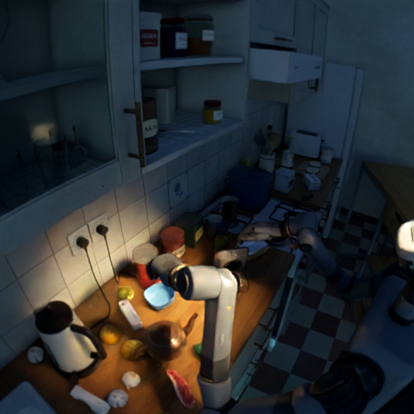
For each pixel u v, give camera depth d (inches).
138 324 34.94
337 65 78.28
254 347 47.55
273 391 59.52
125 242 44.31
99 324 35.51
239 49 35.36
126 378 27.53
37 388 25.87
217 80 39.29
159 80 39.52
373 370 17.79
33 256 29.48
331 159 86.65
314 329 75.22
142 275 39.60
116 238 42.13
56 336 24.84
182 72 41.47
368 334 19.71
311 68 44.23
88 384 27.70
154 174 45.80
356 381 17.26
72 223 33.84
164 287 41.03
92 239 37.31
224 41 35.77
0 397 23.87
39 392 25.50
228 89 39.14
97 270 40.13
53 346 25.29
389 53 86.22
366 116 103.23
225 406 22.20
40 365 28.59
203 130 35.27
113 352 32.04
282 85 57.72
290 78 35.75
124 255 44.85
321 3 60.62
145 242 48.94
